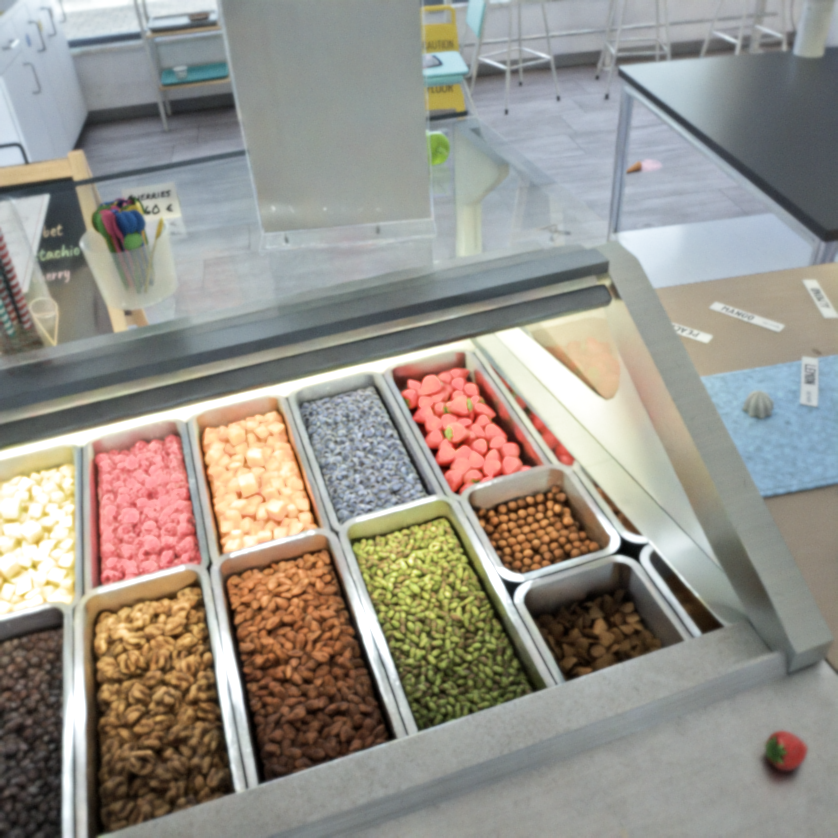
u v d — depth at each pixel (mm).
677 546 931
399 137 947
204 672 926
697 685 744
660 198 3731
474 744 736
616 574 1000
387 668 889
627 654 939
